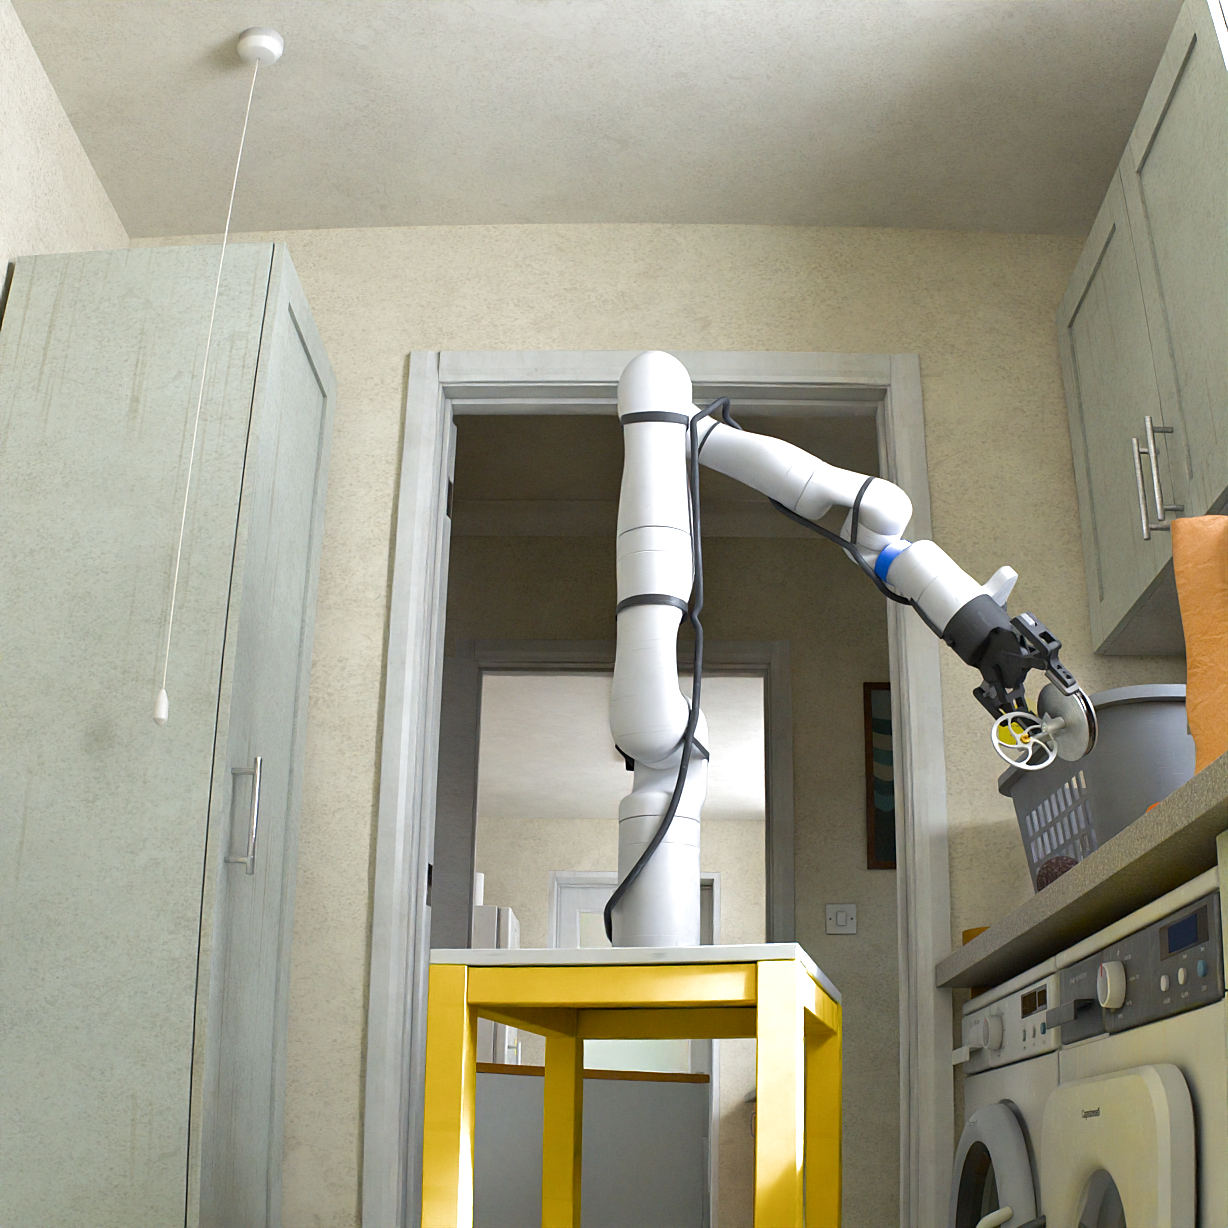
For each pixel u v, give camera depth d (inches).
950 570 69.06
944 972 93.93
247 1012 87.12
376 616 107.12
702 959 55.93
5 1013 77.96
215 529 87.34
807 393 113.20
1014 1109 81.50
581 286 115.78
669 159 109.60
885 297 114.79
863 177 110.81
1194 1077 52.18
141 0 91.93
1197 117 79.11
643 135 106.91
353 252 117.57
